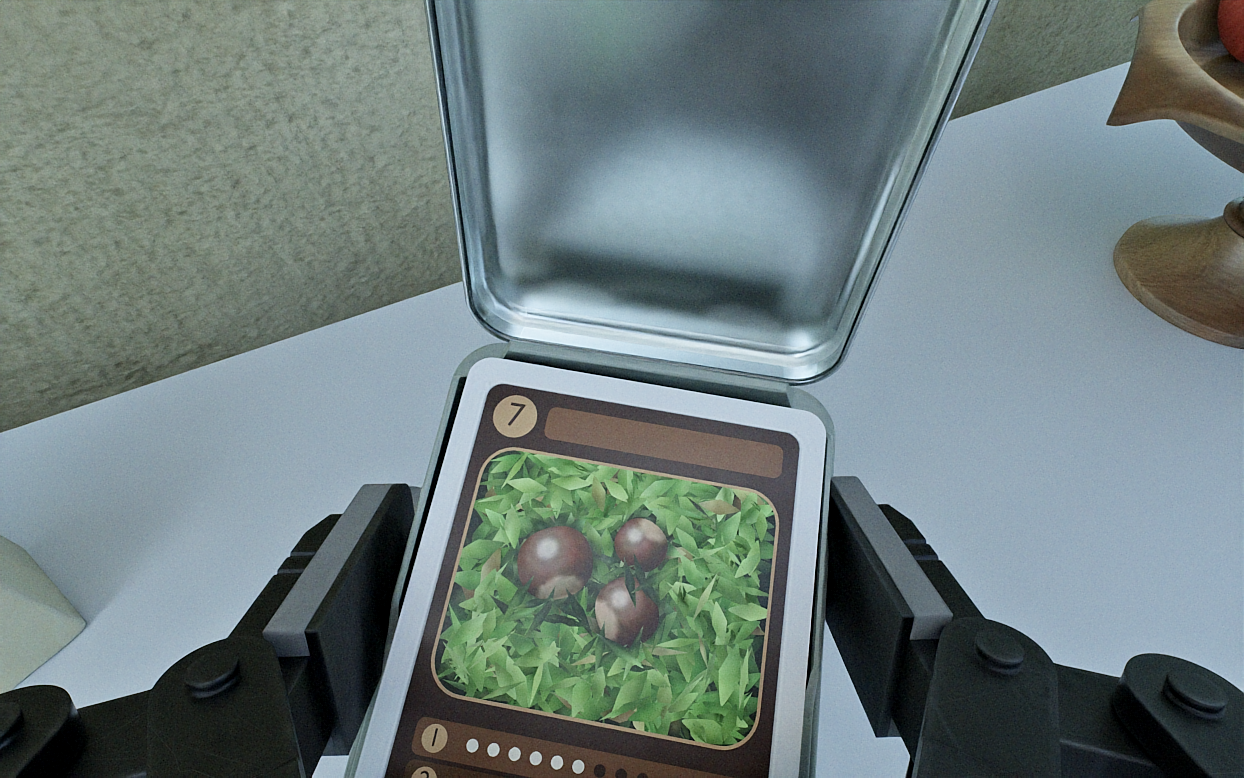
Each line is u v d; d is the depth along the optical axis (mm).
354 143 471
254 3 385
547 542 100
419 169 510
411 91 465
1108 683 75
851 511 101
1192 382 360
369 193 504
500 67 96
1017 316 392
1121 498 315
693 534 100
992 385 359
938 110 88
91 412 353
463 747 90
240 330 533
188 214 450
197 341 521
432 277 591
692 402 107
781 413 107
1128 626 277
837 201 103
